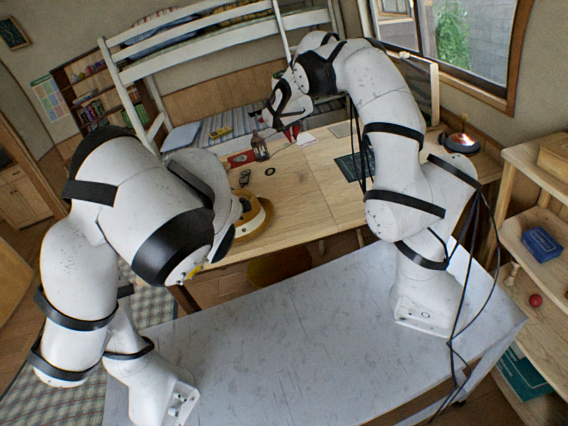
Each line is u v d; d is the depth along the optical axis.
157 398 0.562
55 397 1.436
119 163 0.299
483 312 0.635
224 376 0.684
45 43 2.693
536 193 0.901
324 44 0.625
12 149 2.702
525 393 0.837
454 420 0.984
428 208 0.480
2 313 2.062
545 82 0.730
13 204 3.252
